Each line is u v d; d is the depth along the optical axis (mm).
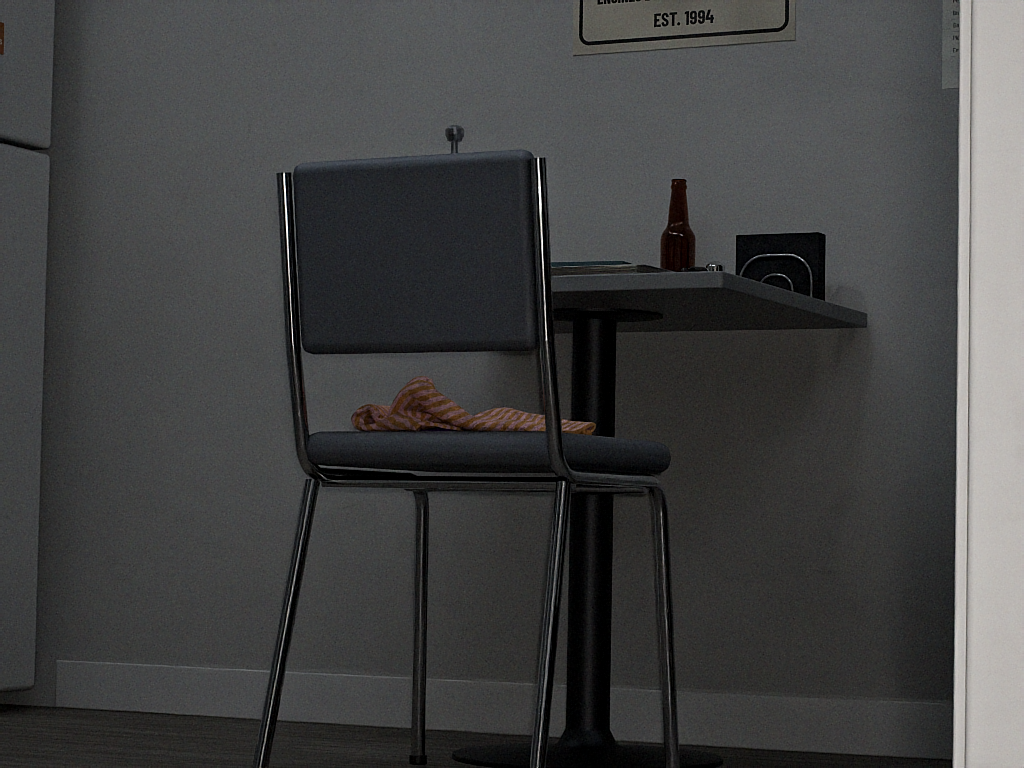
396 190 3358
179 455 4716
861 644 4117
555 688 4338
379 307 3385
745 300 3679
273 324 4644
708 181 4284
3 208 4624
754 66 4260
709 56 4297
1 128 4619
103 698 4744
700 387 4268
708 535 4245
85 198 4846
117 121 4824
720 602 4228
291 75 4660
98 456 4796
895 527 4104
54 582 4823
